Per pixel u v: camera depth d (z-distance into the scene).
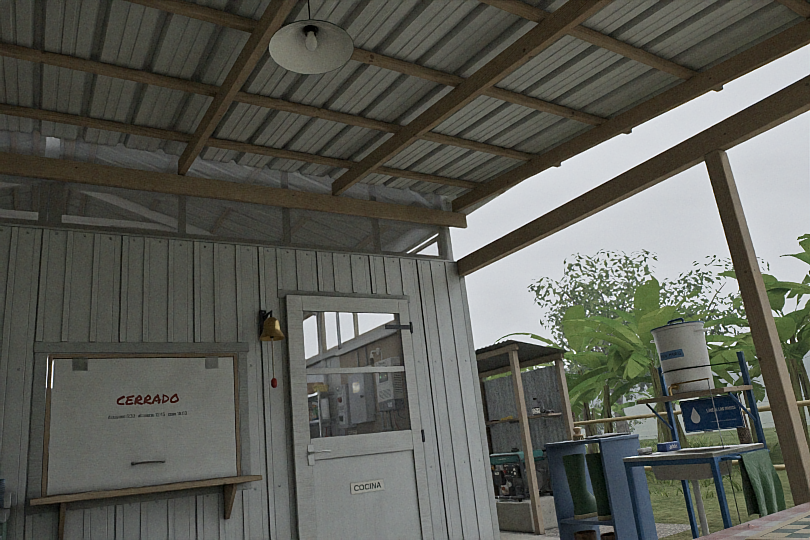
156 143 3.928
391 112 3.708
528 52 2.828
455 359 4.836
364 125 3.741
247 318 4.047
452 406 4.686
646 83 3.511
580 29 2.880
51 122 3.549
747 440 5.241
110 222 6.568
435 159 4.492
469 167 4.678
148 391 3.587
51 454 3.232
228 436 3.748
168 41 2.838
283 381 4.042
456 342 4.882
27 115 3.342
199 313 3.890
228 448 3.726
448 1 2.679
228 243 4.130
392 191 5.756
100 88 3.211
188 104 3.464
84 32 2.723
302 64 2.239
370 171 4.206
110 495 3.090
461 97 3.272
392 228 6.397
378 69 3.210
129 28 2.719
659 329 3.110
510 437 7.604
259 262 4.205
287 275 4.295
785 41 2.913
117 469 3.376
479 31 2.911
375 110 3.662
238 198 4.216
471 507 4.502
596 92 3.592
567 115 3.756
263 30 2.572
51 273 3.506
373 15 2.749
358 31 2.864
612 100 3.695
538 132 4.166
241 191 4.244
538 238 4.348
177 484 3.273
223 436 3.732
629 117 3.706
